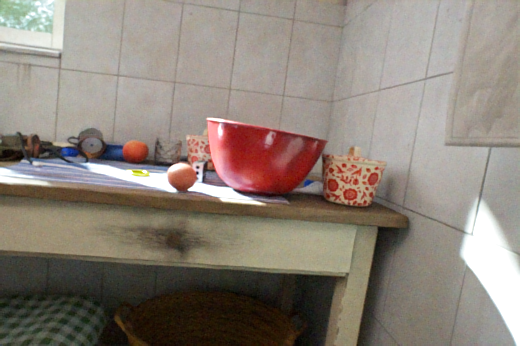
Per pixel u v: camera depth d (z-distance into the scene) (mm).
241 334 1120
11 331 877
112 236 641
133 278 1276
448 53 636
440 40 664
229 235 665
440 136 632
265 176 669
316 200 748
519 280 444
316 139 664
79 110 1179
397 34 835
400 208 738
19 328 890
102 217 634
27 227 622
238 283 1324
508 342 451
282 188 702
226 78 1220
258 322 1103
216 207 630
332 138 1220
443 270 584
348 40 1167
